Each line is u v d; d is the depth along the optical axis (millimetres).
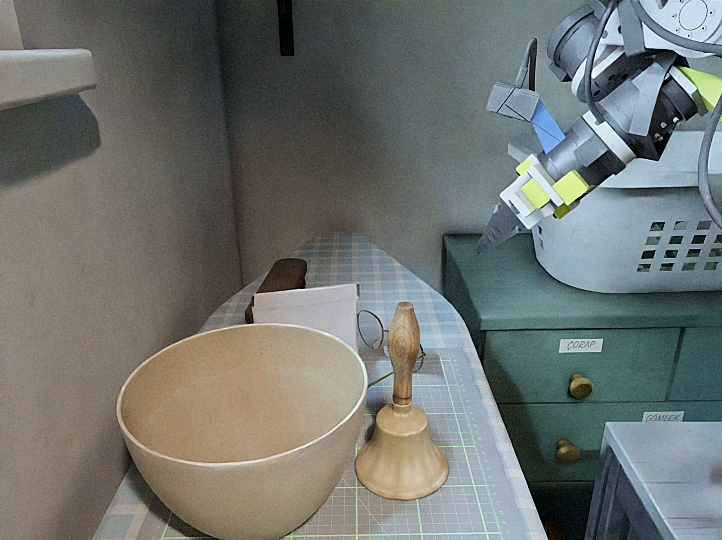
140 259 633
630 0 416
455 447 534
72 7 489
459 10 1001
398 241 1165
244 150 1093
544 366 858
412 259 1180
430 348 700
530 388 873
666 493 472
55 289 454
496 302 864
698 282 876
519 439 910
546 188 474
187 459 477
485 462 515
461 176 1114
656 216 808
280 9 993
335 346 485
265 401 520
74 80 409
